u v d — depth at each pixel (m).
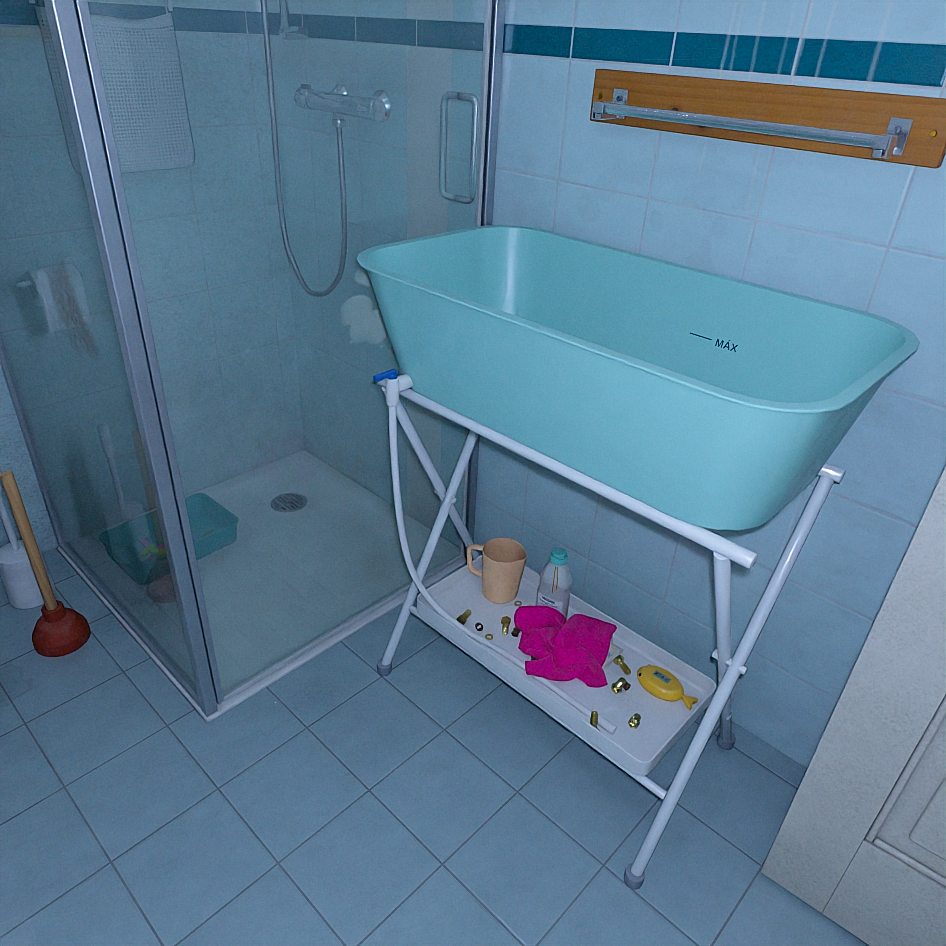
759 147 1.105
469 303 0.996
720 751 1.482
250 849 1.261
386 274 1.094
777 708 1.455
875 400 1.118
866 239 1.048
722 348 1.181
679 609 1.542
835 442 0.972
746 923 1.194
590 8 1.213
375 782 1.384
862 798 1.064
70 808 1.311
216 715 1.496
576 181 1.348
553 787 1.393
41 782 1.352
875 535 1.192
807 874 1.189
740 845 1.310
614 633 1.520
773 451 0.818
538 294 1.406
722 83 1.089
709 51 1.106
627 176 1.273
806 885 1.199
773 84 1.043
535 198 1.426
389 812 1.333
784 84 1.045
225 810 1.321
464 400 1.145
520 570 1.550
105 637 1.671
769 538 1.331
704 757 1.467
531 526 1.778
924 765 0.994
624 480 0.978
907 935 1.106
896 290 1.045
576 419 0.980
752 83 1.061
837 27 0.982
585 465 1.019
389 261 1.238
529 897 1.214
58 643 1.601
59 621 1.610
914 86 0.946
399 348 1.201
